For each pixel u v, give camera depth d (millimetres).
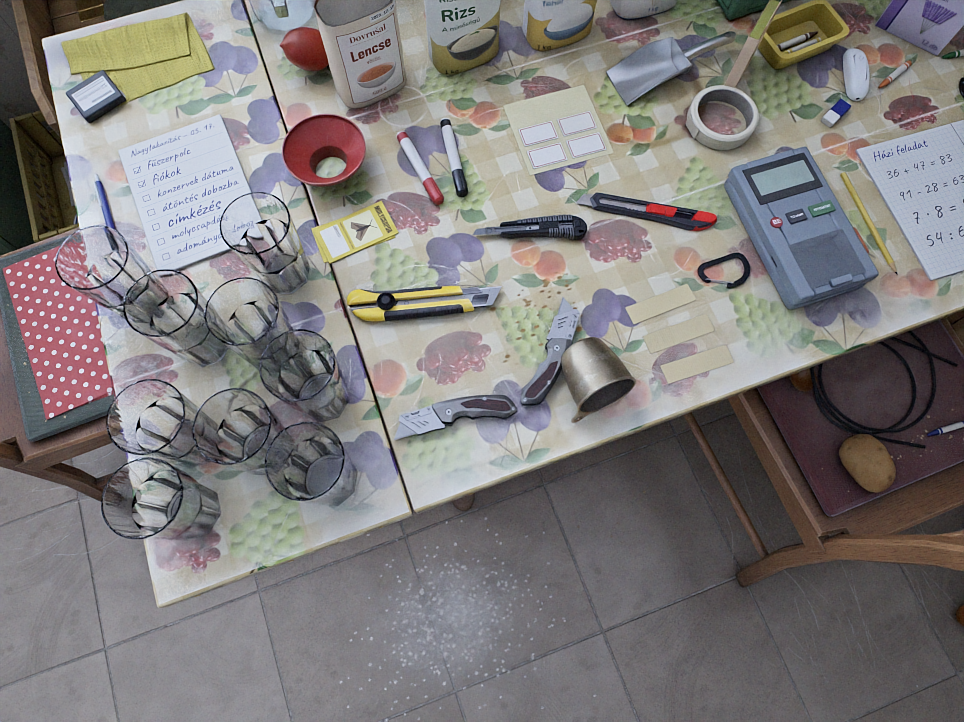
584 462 1561
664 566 1488
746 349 854
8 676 1413
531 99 976
